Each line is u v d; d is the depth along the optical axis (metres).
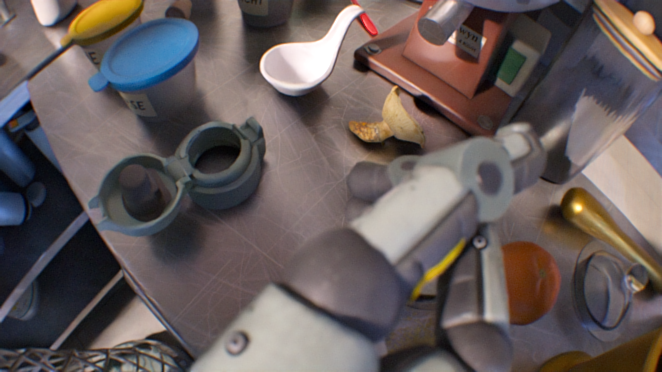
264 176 0.257
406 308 0.218
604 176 0.306
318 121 0.289
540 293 0.178
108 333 0.870
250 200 0.246
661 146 0.373
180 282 0.209
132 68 0.221
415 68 0.319
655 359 0.088
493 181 0.050
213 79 0.304
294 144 0.274
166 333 0.911
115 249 0.212
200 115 0.280
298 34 0.350
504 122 0.319
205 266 0.217
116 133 0.262
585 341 0.210
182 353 0.818
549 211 0.271
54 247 0.529
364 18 0.370
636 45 0.138
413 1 0.415
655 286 0.228
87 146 0.252
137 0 0.272
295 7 0.380
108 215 0.183
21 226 0.524
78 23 0.254
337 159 0.271
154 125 0.271
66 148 0.248
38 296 0.698
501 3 0.178
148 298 0.201
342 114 0.296
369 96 0.311
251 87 0.302
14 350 0.293
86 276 0.772
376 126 0.267
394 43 0.337
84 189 0.232
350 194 0.257
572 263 0.246
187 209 0.236
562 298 0.229
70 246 0.804
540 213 0.268
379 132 0.268
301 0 0.391
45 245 0.517
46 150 0.480
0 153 0.459
